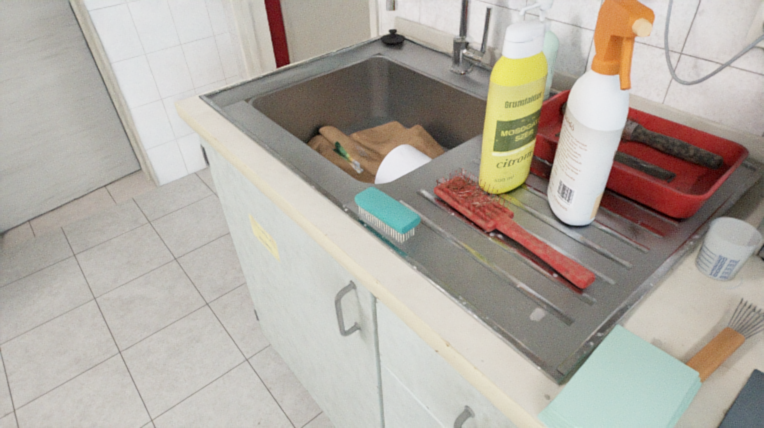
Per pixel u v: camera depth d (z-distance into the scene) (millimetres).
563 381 455
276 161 772
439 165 741
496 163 639
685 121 776
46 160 2035
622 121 525
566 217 613
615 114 519
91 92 2058
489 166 646
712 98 745
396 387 739
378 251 602
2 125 1869
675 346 480
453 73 1004
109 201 2177
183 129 2198
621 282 544
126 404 1400
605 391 402
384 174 833
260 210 898
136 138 2072
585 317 508
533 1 911
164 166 2223
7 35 1768
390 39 1150
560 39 901
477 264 574
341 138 1031
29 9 1785
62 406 1403
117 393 1429
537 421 426
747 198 657
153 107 2065
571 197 593
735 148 674
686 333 492
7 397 1432
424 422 711
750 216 628
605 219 629
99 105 2104
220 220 2042
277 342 1331
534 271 562
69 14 1885
